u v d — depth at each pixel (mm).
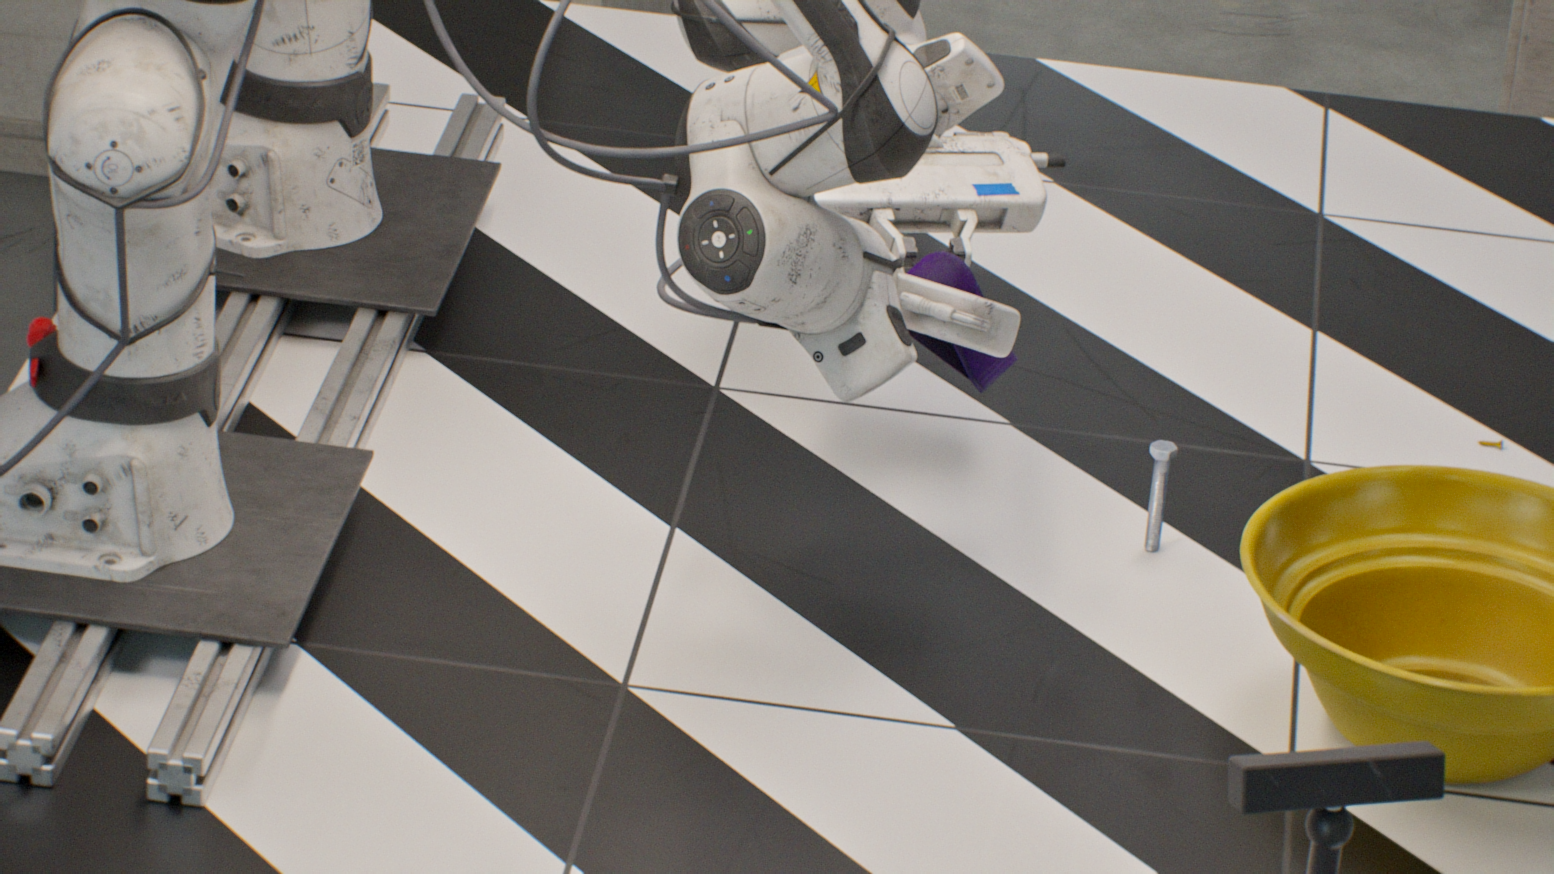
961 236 3502
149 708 3215
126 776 3136
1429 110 4317
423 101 4168
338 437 3502
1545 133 4289
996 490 3590
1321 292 3950
